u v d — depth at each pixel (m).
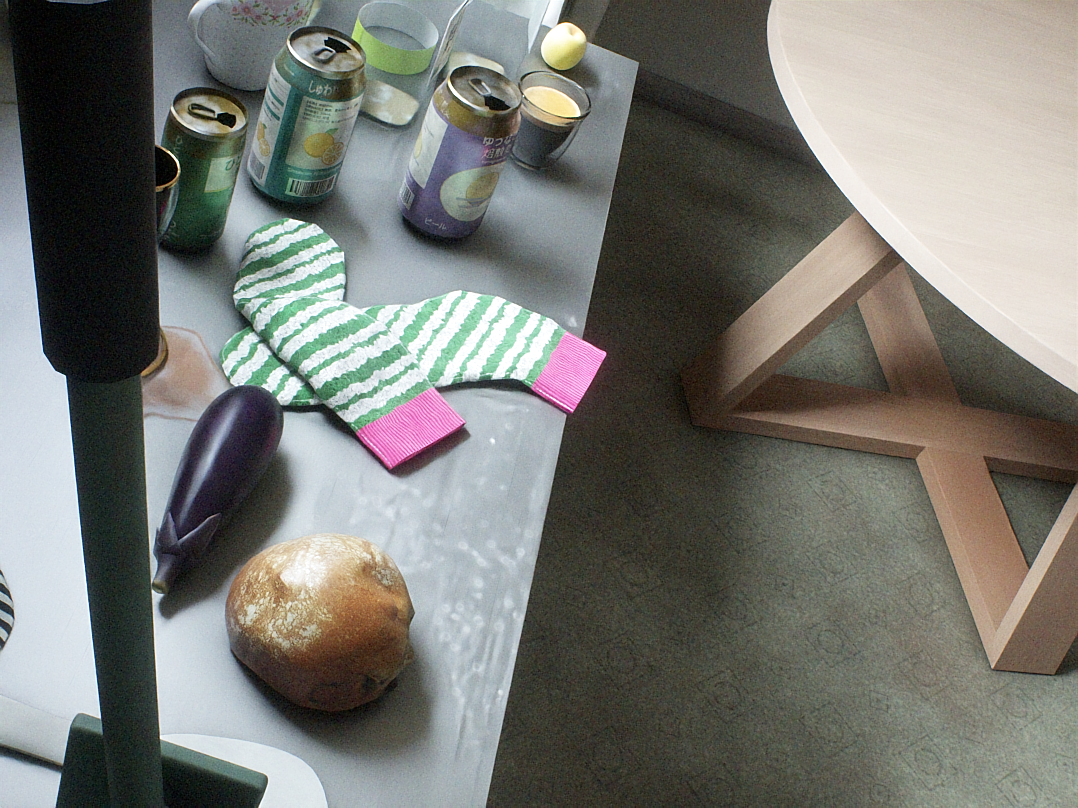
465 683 0.805
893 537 2.234
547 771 1.735
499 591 0.858
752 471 2.226
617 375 2.271
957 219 1.717
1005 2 2.244
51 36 0.287
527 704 1.791
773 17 1.937
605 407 2.211
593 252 1.114
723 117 2.859
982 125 1.914
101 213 0.319
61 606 0.750
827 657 2.016
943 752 1.968
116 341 0.348
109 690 0.460
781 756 1.870
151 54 0.309
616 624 1.928
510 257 1.075
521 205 1.124
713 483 2.178
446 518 0.882
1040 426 2.510
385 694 0.782
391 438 0.899
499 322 1.008
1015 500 2.403
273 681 0.749
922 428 2.387
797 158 2.897
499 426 0.951
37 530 0.776
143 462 0.394
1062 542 2.001
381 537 0.855
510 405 0.968
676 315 2.426
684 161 2.761
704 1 2.700
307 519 0.845
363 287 0.998
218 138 0.892
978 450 2.400
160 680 0.741
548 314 1.046
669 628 1.954
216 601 0.785
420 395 0.931
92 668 0.732
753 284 2.563
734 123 2.864
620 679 1.867
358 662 0.741
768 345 2.161
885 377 2.505
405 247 1.042
